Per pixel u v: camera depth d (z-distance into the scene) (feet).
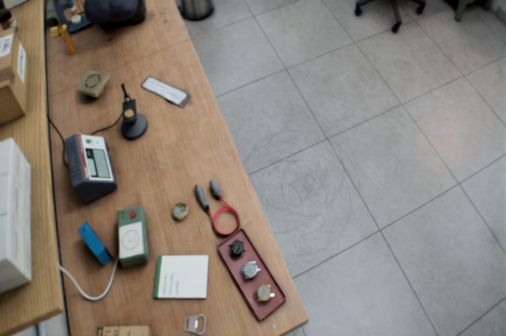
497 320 5.801
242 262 3.521
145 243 3.534
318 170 7.508
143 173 4.096
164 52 5.097
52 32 4.925
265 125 8.148
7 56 2.319
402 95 8.435
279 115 8.274
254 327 3.225
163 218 3.806
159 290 3.397
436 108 8.204
